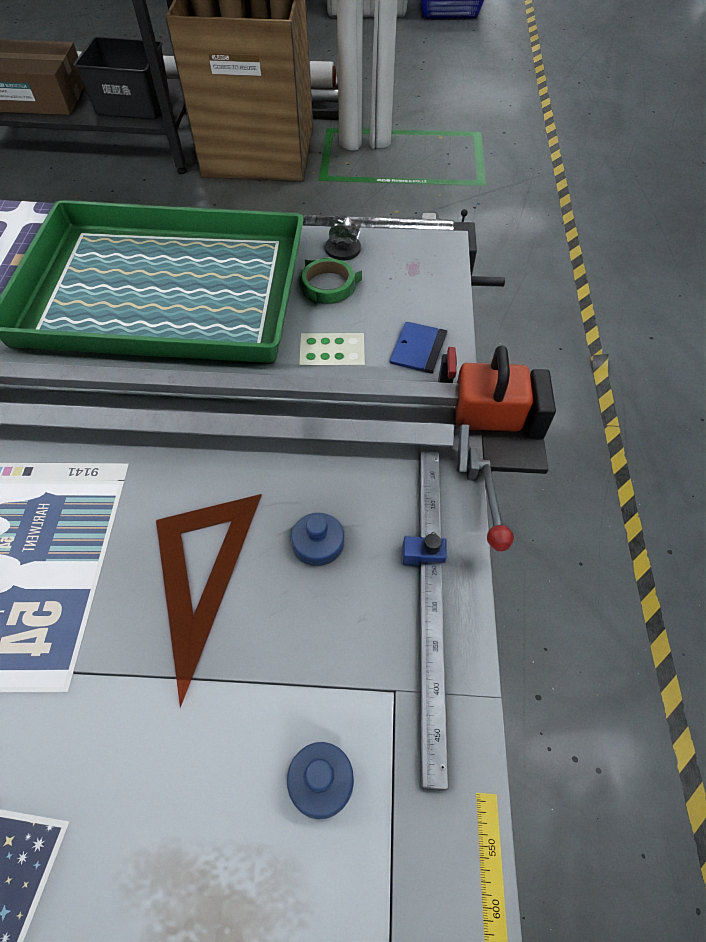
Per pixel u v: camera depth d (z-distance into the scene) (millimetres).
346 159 2959
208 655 748
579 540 1814
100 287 1118
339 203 2763
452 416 954
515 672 1601
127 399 976
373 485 884
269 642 756
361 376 1002
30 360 1024
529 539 1817
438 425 881
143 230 1212
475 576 804
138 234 1207
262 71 2489
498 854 634
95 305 1092
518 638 1651
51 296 1105
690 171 2870
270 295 1109
